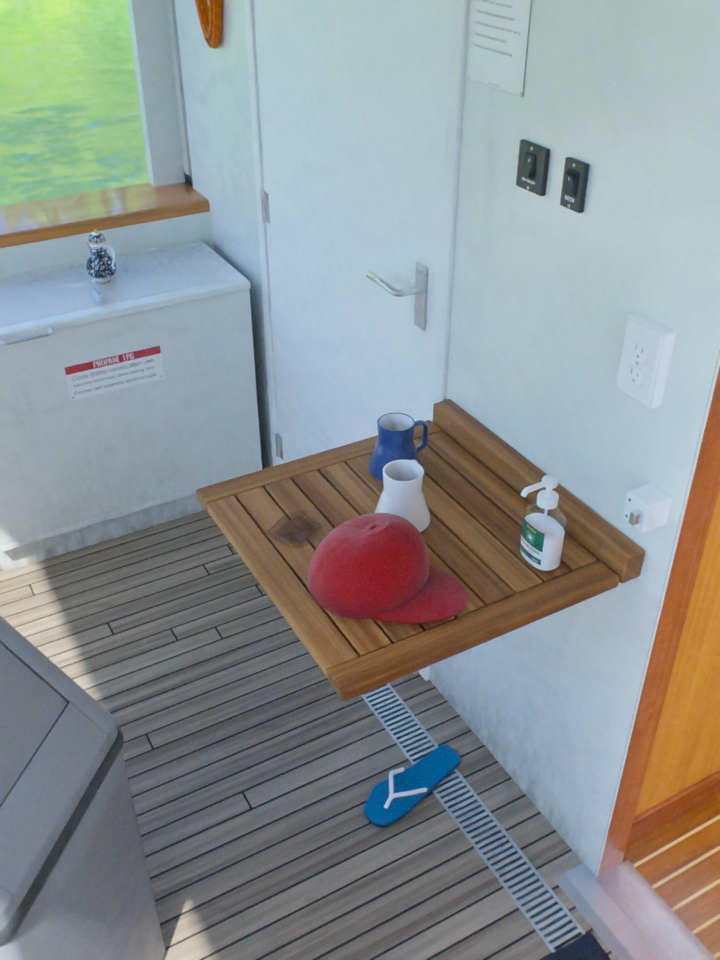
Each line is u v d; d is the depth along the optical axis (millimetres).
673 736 1871
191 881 1930
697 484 1389
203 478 2858
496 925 1851
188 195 2848
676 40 1185
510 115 1504
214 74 2513
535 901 1891
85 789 1360
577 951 1803
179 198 2825
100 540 2837
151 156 2868
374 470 1733
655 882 1925
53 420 2523
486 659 2086
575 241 1452
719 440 1360
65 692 1388
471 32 1528
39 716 1339
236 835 2017
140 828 2032
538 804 2061
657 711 1691
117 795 1473
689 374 1322
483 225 1649
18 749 1293
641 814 1975
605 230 1388
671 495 1422
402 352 2028
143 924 1659
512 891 1909
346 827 2033
